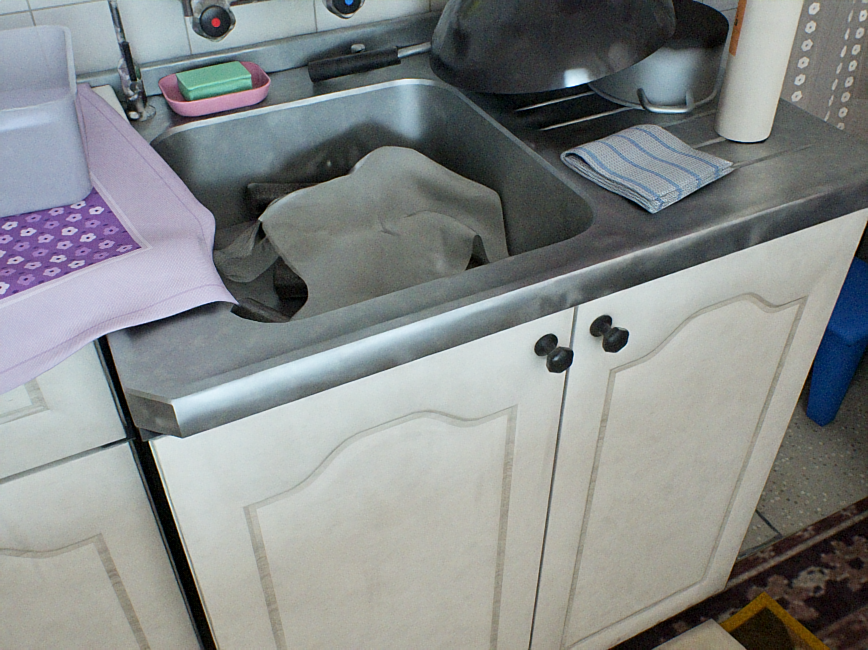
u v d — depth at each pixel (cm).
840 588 146.7
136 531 89.7
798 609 143.6
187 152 98.9
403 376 73.8
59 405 75.9
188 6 84.0
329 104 104.1
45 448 78.0
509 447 88.4
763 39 85.7
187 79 98.4
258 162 103.8
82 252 71.8
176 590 98.3
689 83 97.5
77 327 68.9
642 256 76.7
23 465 77.9
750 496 123.7
